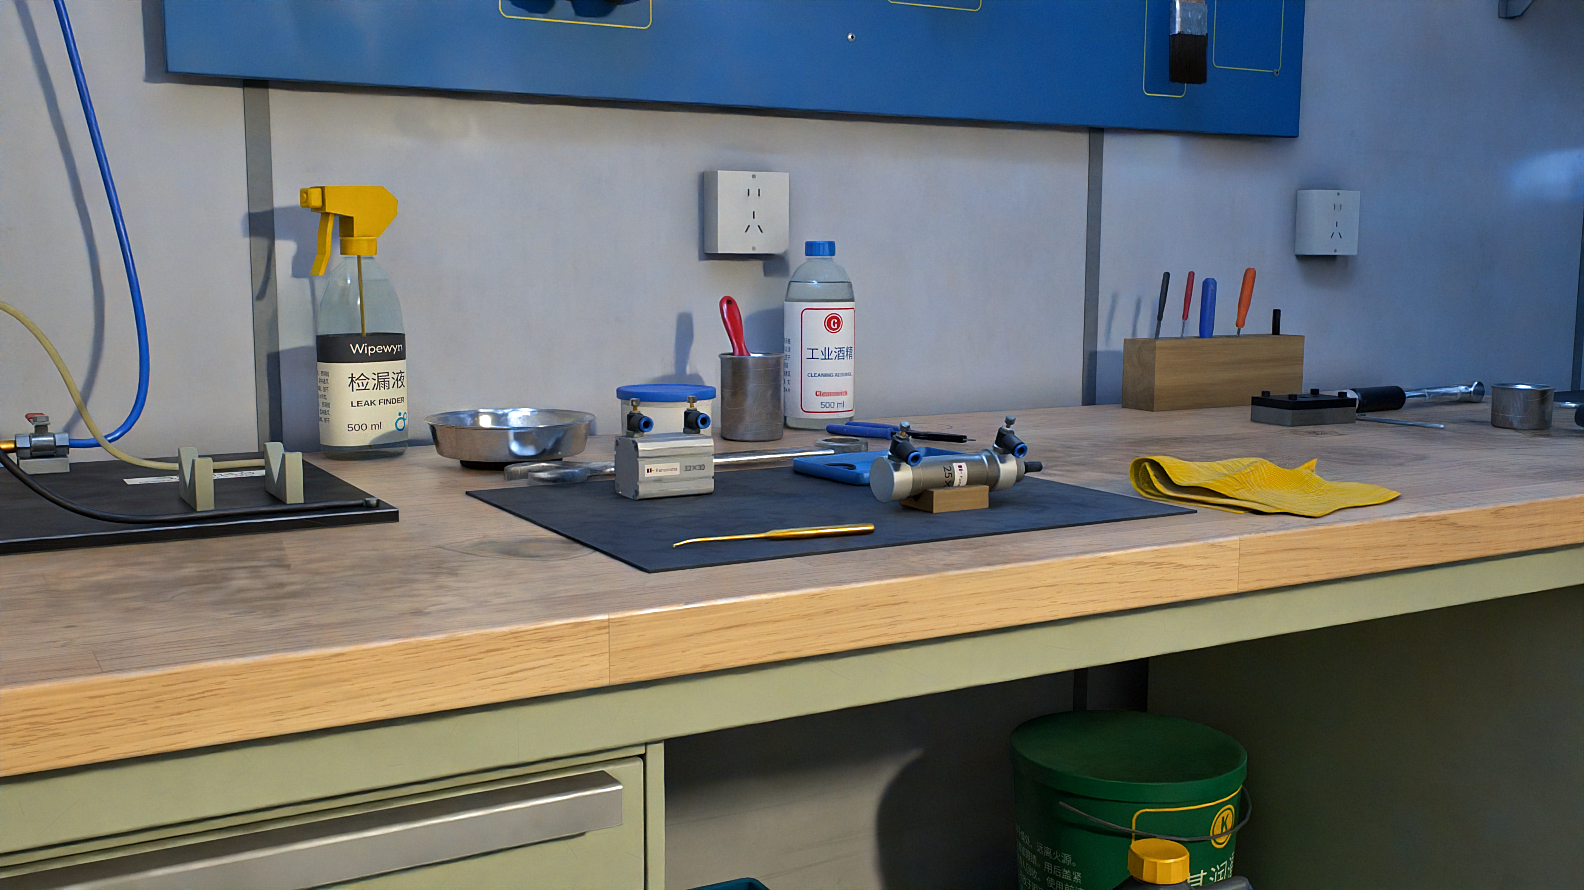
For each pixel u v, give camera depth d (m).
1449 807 1.538
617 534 1.009
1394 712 1.589
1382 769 1.606
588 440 1.533
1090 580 0.967
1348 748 1.643
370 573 0.899
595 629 0.799
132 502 1.087
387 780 0.783
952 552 0.968
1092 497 1.169
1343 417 1.707
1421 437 1.583
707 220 1.628
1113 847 1.582
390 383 1.393
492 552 0.962
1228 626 1.075
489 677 0.773
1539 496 1.201
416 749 0.789
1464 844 1.526
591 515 1.081
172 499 1.101
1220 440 1.552
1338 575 1.082
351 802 0.792
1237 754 1.656
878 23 1.677
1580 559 1.272
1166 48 1.887
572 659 0.795
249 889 0.743
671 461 1.154
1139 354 1.844
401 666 0.749
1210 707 1.815
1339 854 1.662
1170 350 1.831
